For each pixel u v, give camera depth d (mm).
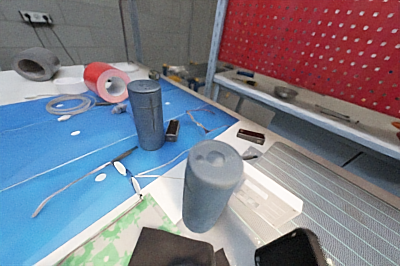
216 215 203
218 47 887
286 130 893
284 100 838
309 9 570
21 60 576
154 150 391
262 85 1016
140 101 286
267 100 825
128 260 216
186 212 220
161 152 391
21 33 1247
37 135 381
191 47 2710
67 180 297
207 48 3041
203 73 1385
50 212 249
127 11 1713
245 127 552
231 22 794
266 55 742
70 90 555
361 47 520
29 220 236
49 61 624
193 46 2733
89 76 491
